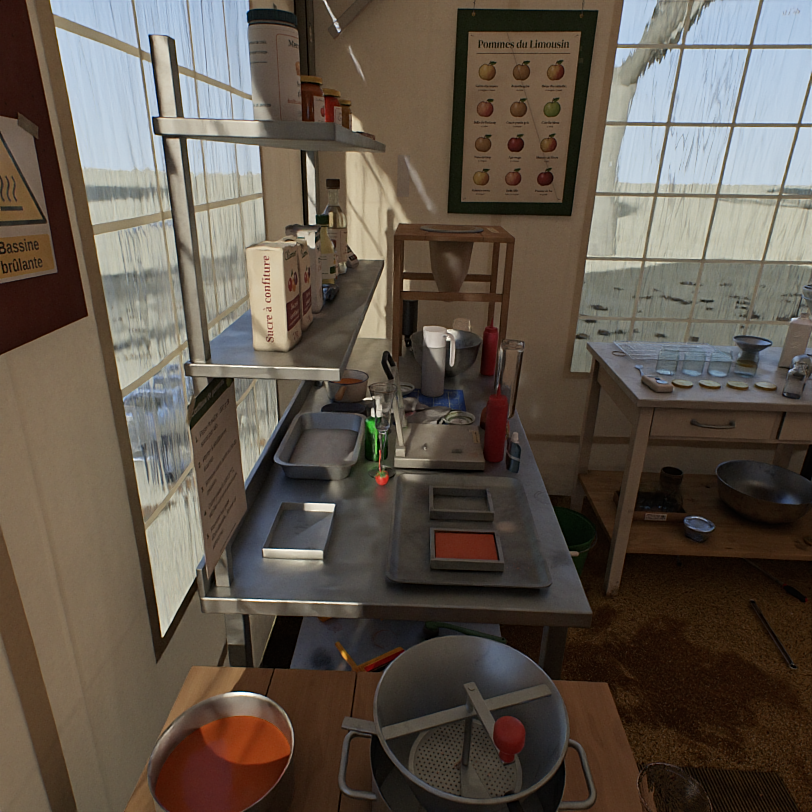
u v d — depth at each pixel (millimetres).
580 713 945
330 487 1393
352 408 1797
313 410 1819
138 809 795
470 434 1613
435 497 1361
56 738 857
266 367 893
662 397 1994
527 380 2823
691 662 2049
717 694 1930
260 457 1395
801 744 1777
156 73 758
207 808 754
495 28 2268
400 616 1040
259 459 1386
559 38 2274
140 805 800
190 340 891
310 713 932
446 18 2277
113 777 1038
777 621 2248
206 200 1369
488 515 1267
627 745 896
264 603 1037
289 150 2178
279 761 812
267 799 736
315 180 1770
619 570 2277
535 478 1457
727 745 1764
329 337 1044
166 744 807
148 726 1161
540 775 675
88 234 886
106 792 1015
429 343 1868
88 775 954
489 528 1251
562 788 695
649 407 2021
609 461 2972
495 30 2270
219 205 1459
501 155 2431
